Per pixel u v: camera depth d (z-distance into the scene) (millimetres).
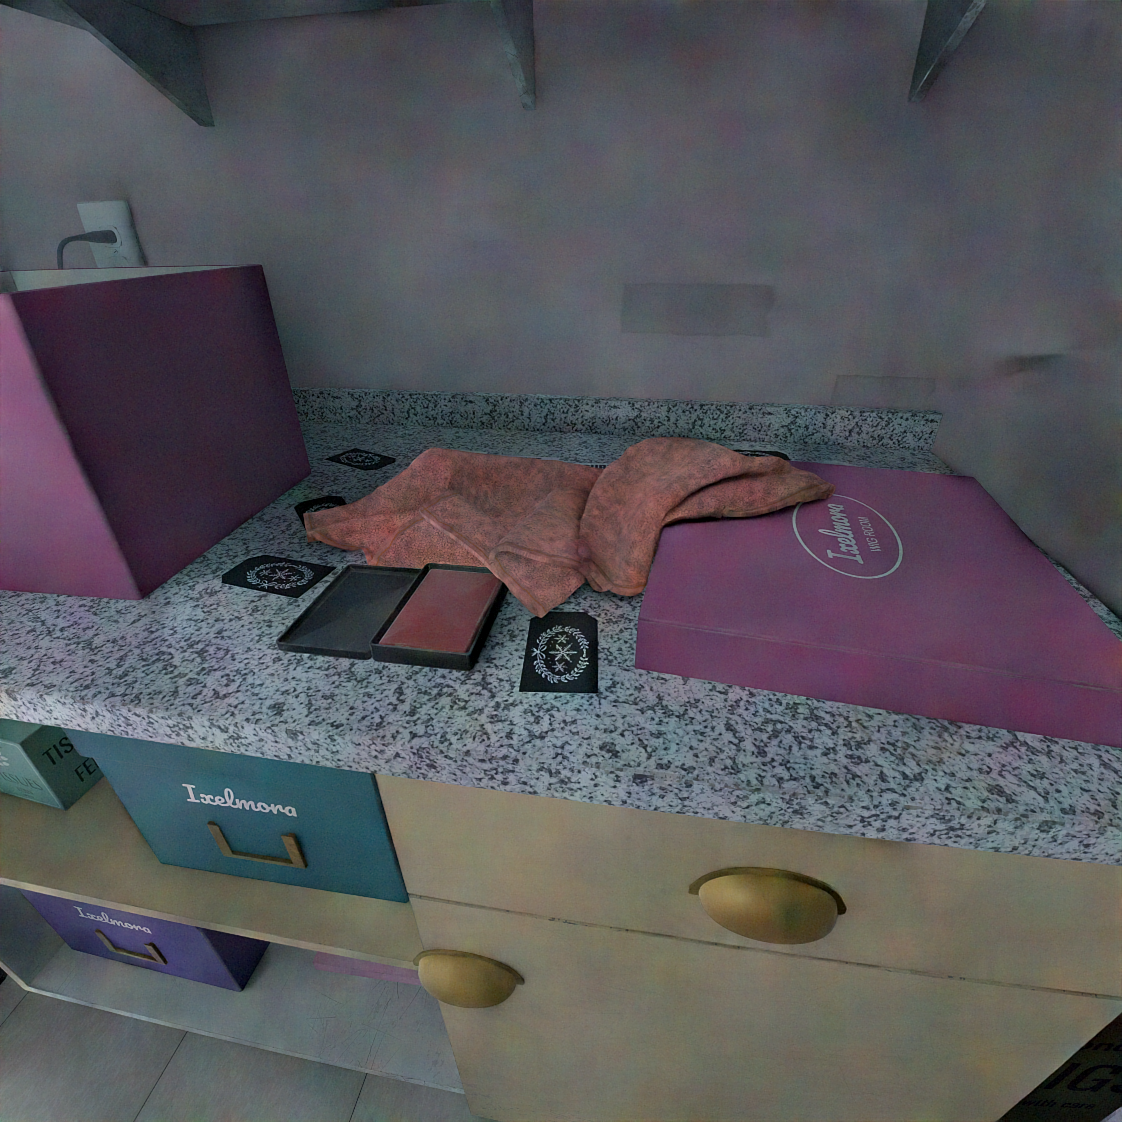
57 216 797
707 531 463
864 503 509
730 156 647
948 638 341
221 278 521
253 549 530
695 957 436
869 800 295
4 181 782
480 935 470
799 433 772
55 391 376
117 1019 882
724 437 791
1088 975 375
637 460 530
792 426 769
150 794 582
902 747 324
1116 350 680
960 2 487
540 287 749
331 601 450
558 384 810
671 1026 502
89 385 400
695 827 357
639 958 449
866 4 563
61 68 701
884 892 361
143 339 442
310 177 724
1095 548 806
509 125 664
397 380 844
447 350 810
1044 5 541
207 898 623
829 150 629
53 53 693
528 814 376
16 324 349
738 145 640
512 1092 652
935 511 494
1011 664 320
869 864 350
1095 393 707
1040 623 353
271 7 610
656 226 694
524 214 709
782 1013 460
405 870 436
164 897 623
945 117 598
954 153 612
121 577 445
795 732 335
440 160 693
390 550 475
